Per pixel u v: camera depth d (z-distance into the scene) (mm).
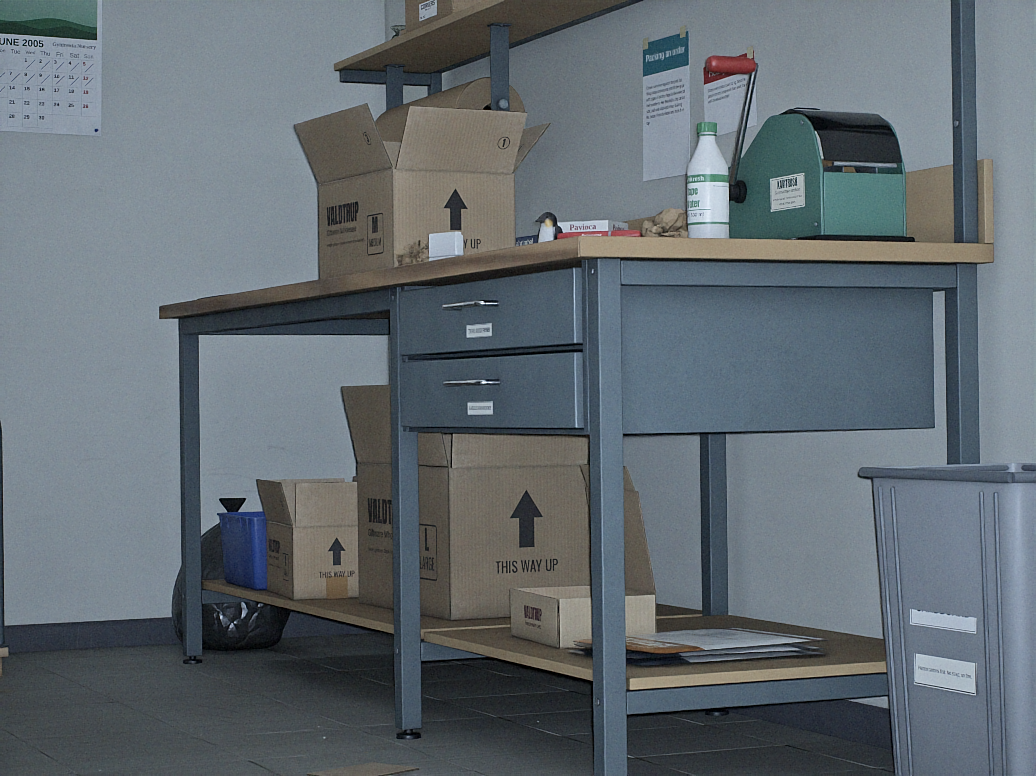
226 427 6239
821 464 4352
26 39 6029
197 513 5678
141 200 6152
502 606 4610
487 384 3861
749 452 4600
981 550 3325
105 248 6111
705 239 3605
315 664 5618
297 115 6333
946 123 3970
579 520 4689
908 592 3510
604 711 3546
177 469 6183
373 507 4905
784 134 3847
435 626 4446
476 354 4003
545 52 5467
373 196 4728
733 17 4644
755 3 4563
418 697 4343
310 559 5109
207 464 6217
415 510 4346
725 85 4671
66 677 5413
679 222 3831
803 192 3793
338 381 6371
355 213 4805
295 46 6333
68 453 6064
